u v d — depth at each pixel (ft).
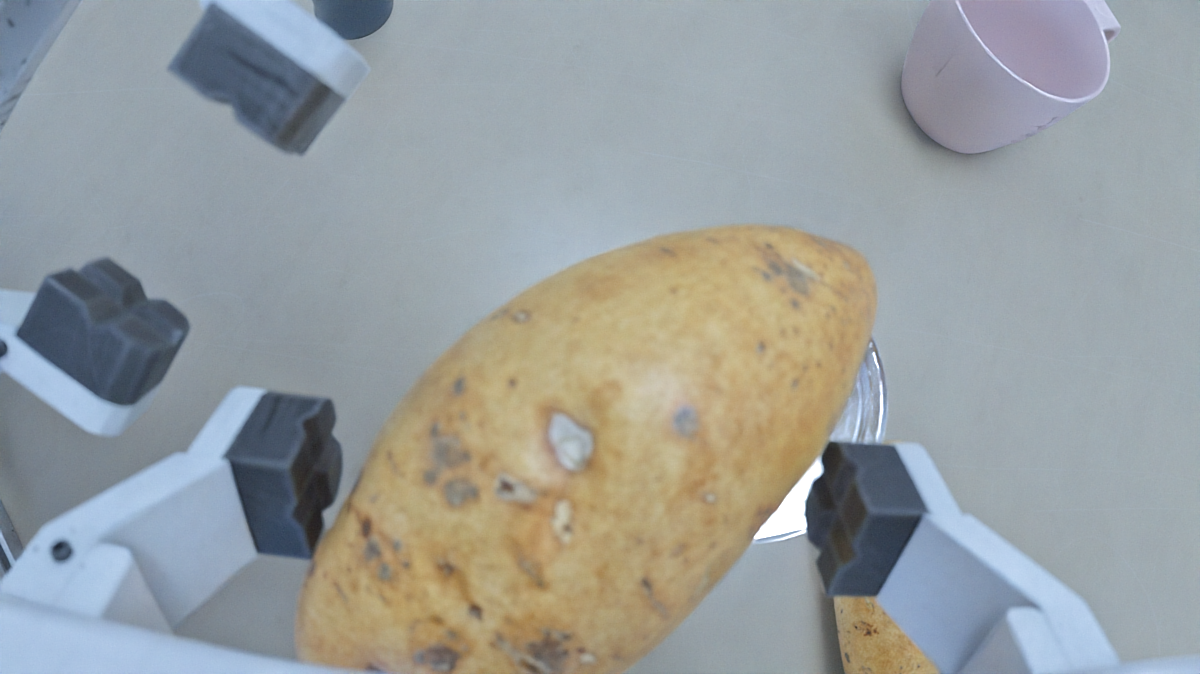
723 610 0.861
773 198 0.975
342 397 0.885
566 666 0.253
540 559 0.241
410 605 0.247
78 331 0.220
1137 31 1.120
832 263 0.305
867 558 0.281
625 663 0.276
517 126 0.974
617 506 0.240
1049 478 0.919
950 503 0.272
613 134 0.980
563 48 1.004
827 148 0.997
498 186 0.954
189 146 0.943
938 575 0.261
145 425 0.859
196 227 0.918
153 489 0.223
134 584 0.193
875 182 0.992
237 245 0.917
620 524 0.241
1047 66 0.915
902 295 0.959
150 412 0.863
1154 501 0.922
